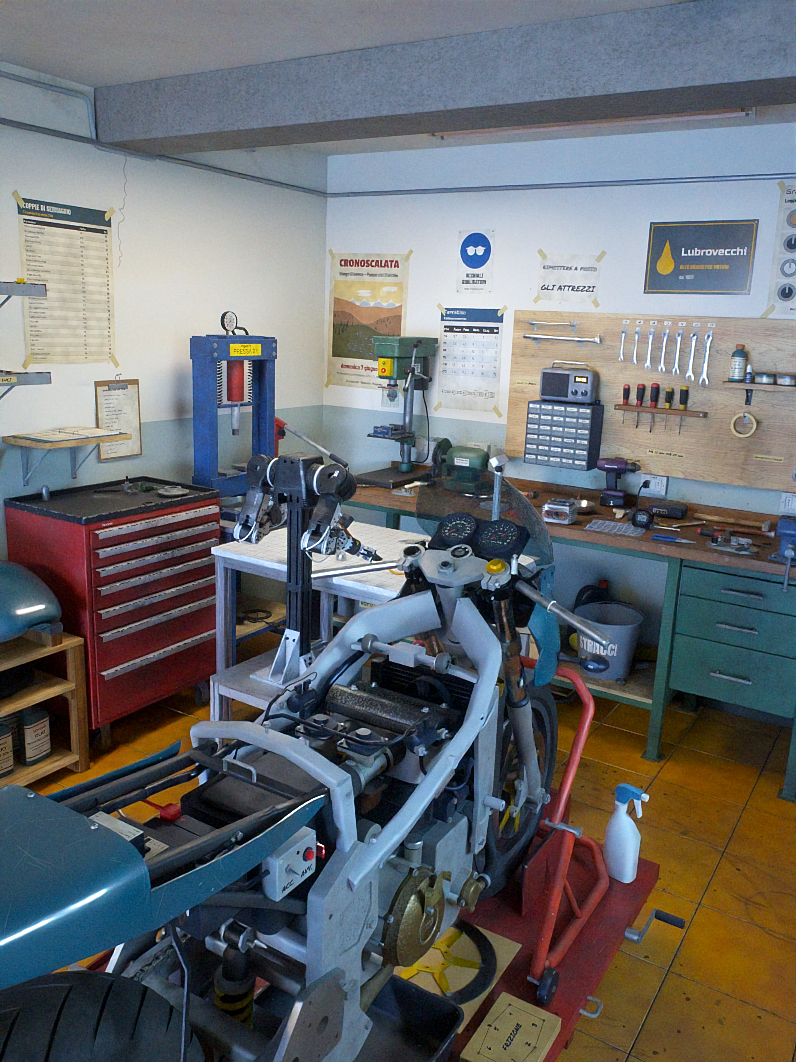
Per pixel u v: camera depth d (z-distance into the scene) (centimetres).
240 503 415.4
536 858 227.3
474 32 251.9
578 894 235.8
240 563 332.0
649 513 350.6
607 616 384.5
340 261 466.0
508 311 420.8
